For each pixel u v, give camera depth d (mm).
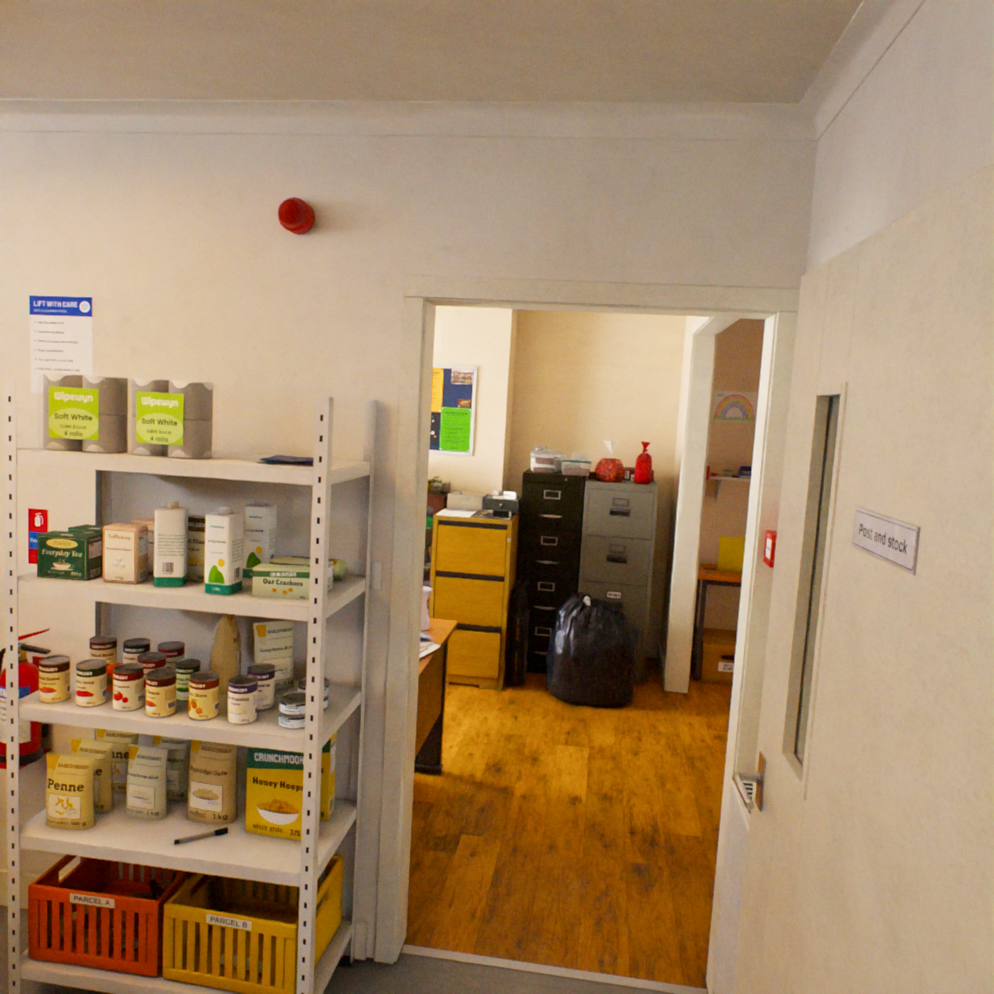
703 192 2140
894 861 978
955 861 834
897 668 1006
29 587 2064
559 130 2167
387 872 2440
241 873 2060
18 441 2488
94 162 2366
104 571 2089
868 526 1126
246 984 2113
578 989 2406
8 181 2409
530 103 2113
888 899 988
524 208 2208
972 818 806
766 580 2200
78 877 2388
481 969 2468
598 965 2516
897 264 1091
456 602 4906
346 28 1756
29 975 2179
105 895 2158
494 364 5393
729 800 2298
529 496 5182
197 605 2005
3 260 2436
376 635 2388
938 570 914
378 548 2361
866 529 1133
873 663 1083
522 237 2217
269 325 2341
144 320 2392
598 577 5161
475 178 2219
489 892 2863
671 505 5648
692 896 2908
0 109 2357
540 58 1851
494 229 2225
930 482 949
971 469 854
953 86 1238
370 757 2428
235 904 2470
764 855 1553
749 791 2092
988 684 793
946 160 1245
